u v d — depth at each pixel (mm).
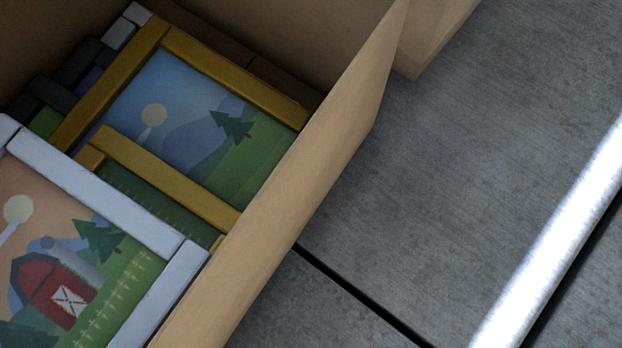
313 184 440
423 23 481
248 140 489
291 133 490
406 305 519
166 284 394
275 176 304
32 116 513
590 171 552
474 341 510
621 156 556
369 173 554
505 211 542
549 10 601
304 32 475
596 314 516
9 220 417
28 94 514
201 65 500
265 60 581
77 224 415
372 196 548
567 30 594
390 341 511
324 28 449
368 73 376
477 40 592
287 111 487
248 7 500
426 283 524
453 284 524
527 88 577
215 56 502
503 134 564
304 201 448
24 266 407
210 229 449
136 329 387
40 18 494
